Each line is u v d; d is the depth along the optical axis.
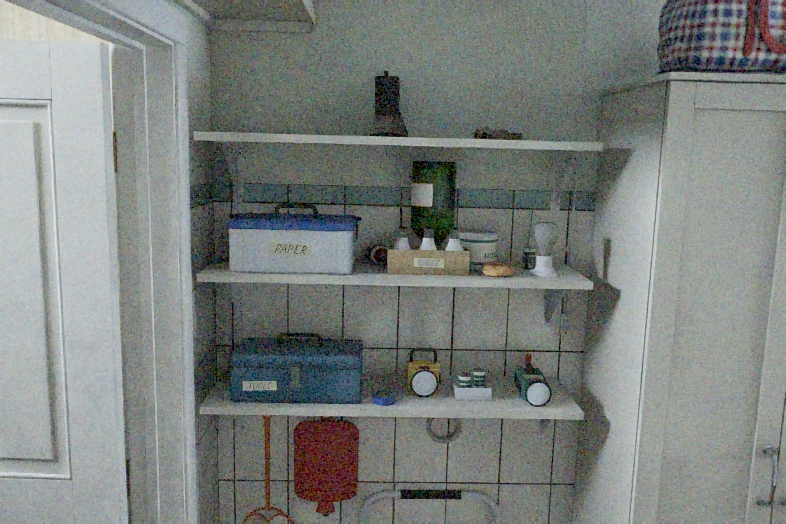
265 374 1.739
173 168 1.540
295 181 1.910
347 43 1.854
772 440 1.586
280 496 2.059
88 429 1.590
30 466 1.623
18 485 1.618
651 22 1.865
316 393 1.751
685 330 1.546
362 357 1.833
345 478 2.014
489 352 2.003
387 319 1.980
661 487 1.606
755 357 1.561
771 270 1.529
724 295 1.536
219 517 2.065
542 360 2.011
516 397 1.839
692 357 1.557
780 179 1.497
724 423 1.585
